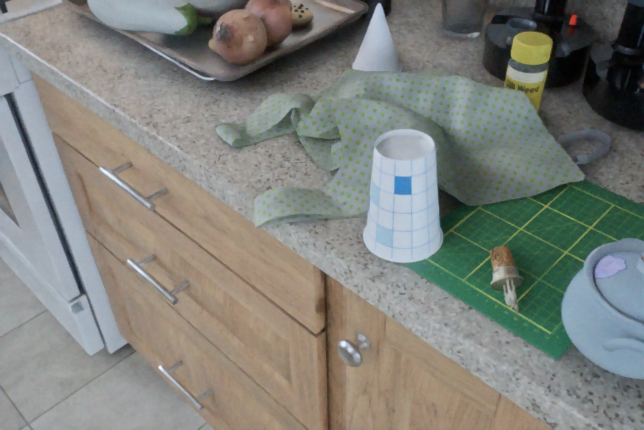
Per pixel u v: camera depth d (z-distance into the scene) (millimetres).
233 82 912
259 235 800
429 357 657
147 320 1361
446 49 974
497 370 539
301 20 993
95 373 1643
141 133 838
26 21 1096
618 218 663
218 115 845
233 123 829
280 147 784
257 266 846
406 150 589
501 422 621
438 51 969
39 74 1017
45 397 1592
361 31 1030
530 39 755
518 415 596
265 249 806
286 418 1038
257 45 865
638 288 481
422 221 601
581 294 506
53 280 1483
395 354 717
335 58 961
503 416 614
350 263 628
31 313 1805
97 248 1370
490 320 567
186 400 1439
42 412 1559
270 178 736
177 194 924
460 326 563
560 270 608
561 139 764
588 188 702
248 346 1029
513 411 599
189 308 1125
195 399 1240
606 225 655
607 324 484
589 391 509
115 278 1411
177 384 1268
